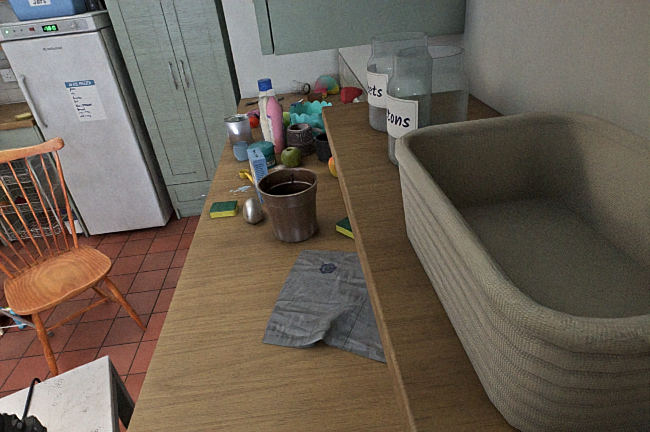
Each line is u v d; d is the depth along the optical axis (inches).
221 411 27.35
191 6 94.64
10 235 121.00
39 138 103.60
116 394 35.00
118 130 102.29
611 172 10.71
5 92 118.41
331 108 24.85
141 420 27.36
